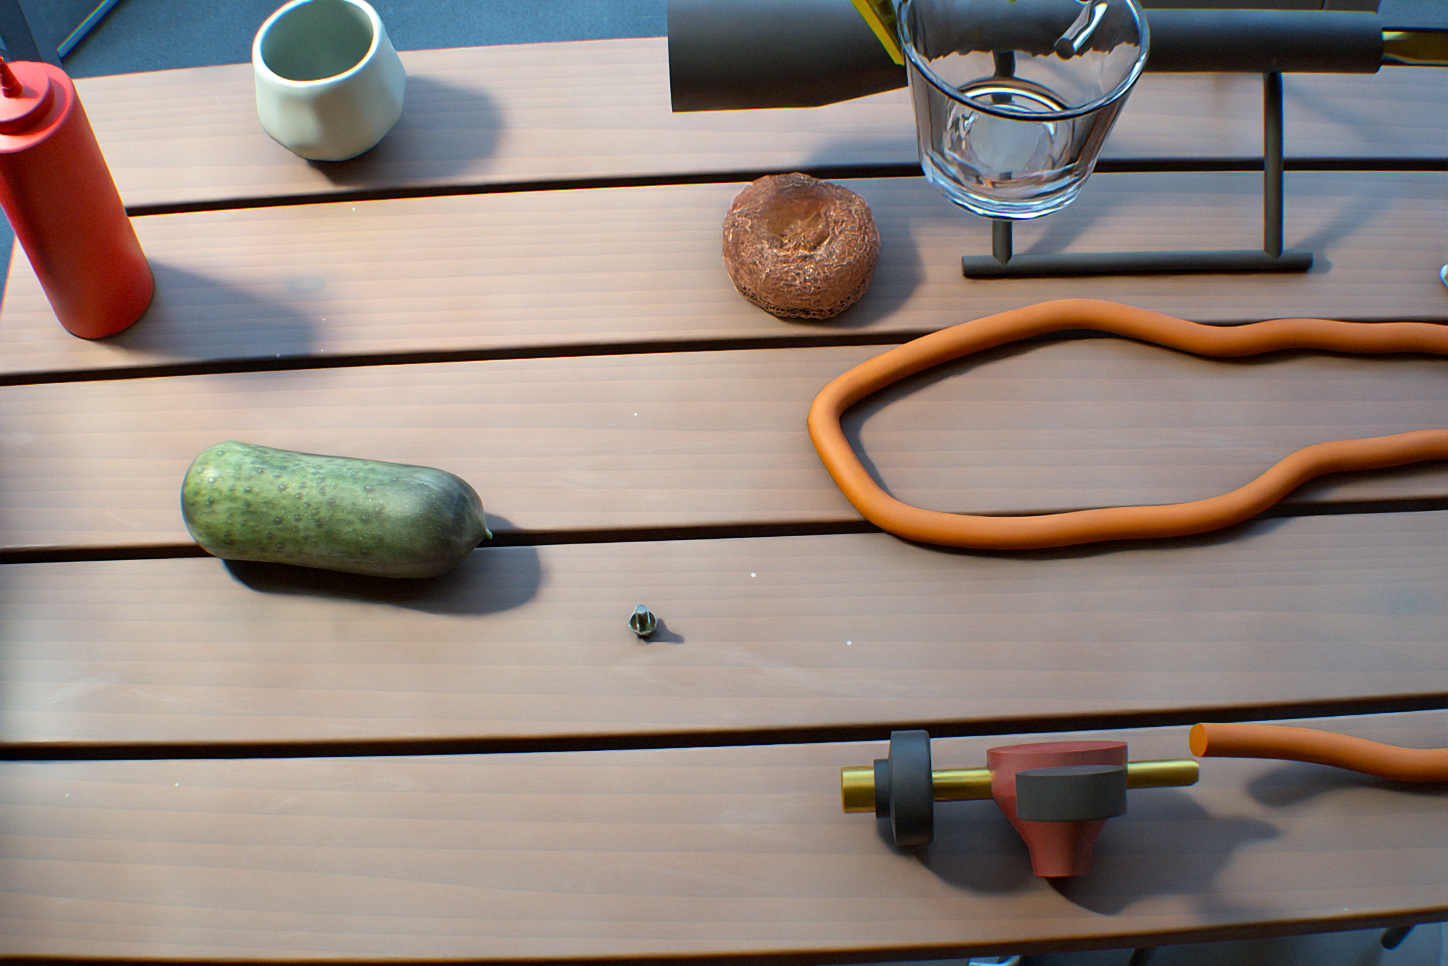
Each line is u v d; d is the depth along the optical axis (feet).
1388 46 3.215
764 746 3.003
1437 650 3.043
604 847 2.931
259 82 3.364
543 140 3.554
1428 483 3.185
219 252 3.459
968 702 3.027
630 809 2.959
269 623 3.115
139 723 3.038
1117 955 4.480
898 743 2.838
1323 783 2.946
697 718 3.025
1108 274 3.390
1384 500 3.178
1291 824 2.917
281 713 3.042
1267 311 3.349
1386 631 3.062
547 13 7.793
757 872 2.908
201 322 3.390
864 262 3.348
